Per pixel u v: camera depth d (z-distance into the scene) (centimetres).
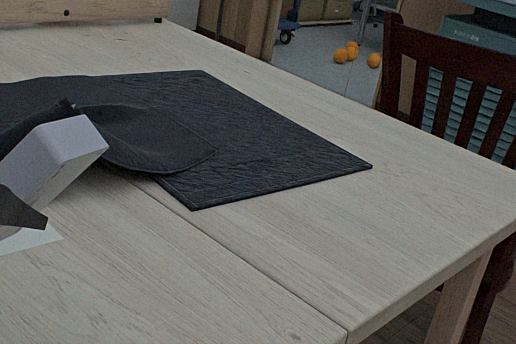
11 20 125.4
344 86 402.5
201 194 78.4
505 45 247.0
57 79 103.5
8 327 52.4
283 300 62.7
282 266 68.1
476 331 156.4
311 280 66.8
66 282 59.0
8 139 70.9
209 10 426.4
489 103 256.4
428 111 274.9
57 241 64.6
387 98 145.4
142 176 80.7
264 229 74.4
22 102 93.5
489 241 84.7
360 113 119.8
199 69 125.9
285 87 125.7
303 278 66.8
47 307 55.4
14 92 96.3
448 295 110.2
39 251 62.5
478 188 97.6
